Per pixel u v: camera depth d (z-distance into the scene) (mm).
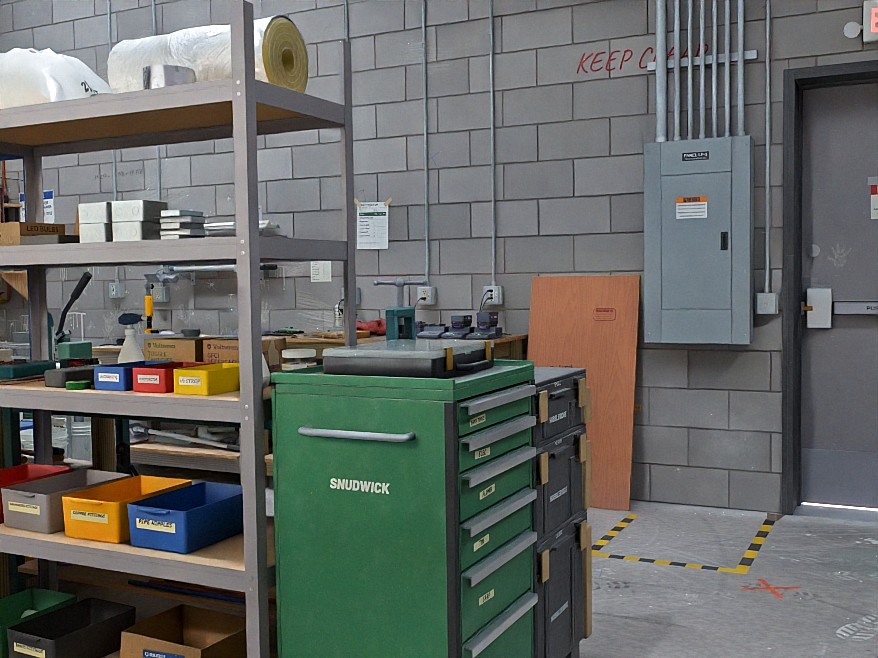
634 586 3676
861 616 3319
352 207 2566
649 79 4927
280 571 2227
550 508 2709
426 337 5073
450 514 2016
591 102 5070
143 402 2342
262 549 2225
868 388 4741
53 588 3168
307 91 5862
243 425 2205
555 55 5144
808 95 4791
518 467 2347
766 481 4775
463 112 5403
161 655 2503
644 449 5044
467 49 5372
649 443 5030
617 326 4999
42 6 6823
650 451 5030
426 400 2034
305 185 5906
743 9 4641
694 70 4824
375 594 2114
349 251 2555
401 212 5615
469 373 2275
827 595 3541
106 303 6702
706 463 4903
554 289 5183
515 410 2326
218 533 2477
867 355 4735
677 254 4759
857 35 4482
